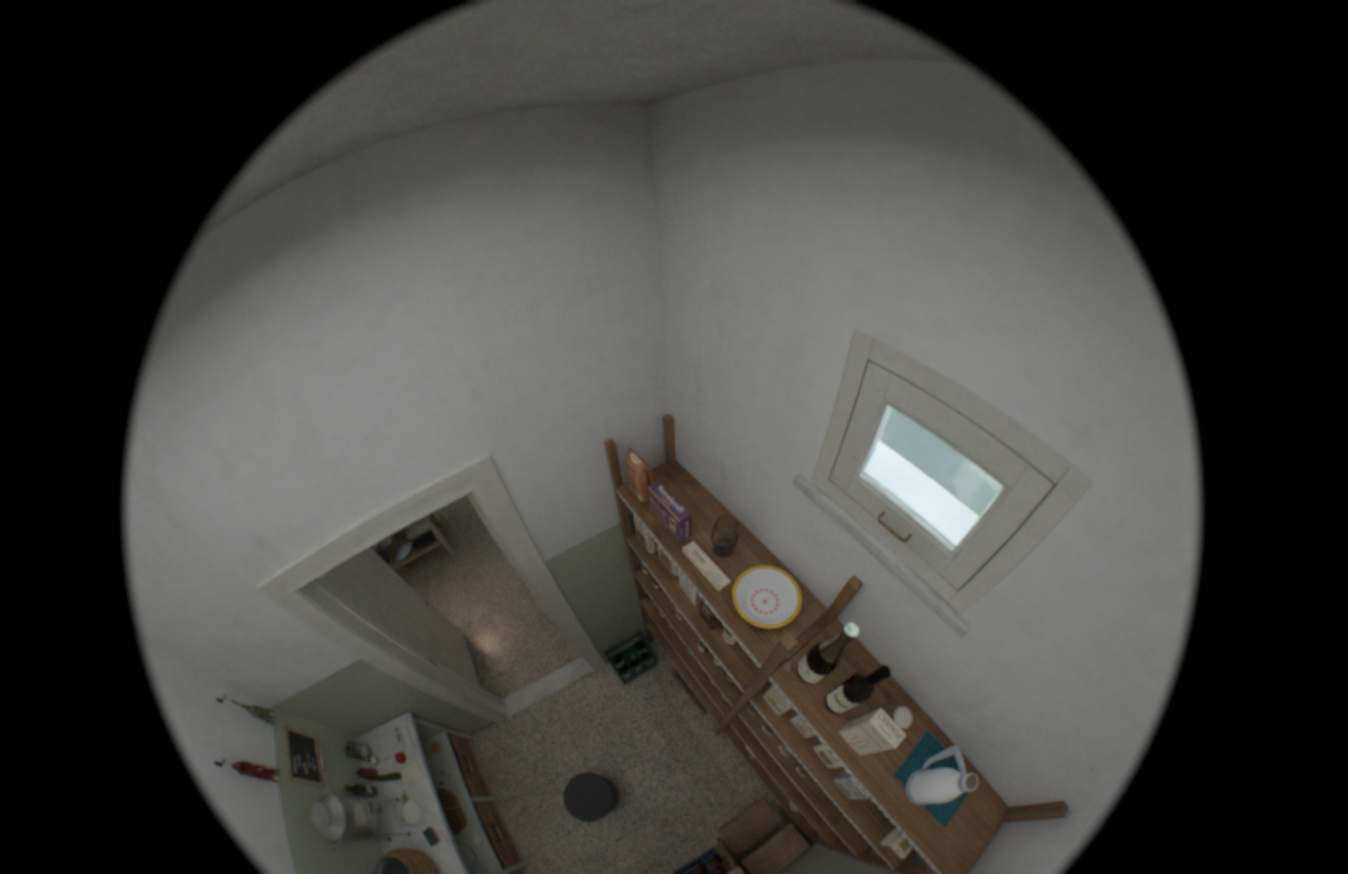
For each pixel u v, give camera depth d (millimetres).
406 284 637
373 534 967
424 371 803
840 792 919
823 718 832
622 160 698
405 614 1890
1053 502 366
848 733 752
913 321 470
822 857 1203
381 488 914
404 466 926
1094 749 307
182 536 484
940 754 612
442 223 593
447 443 974
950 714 703
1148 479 208
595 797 1773
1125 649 264
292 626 915
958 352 427
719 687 1513
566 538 1555
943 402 497
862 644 963
